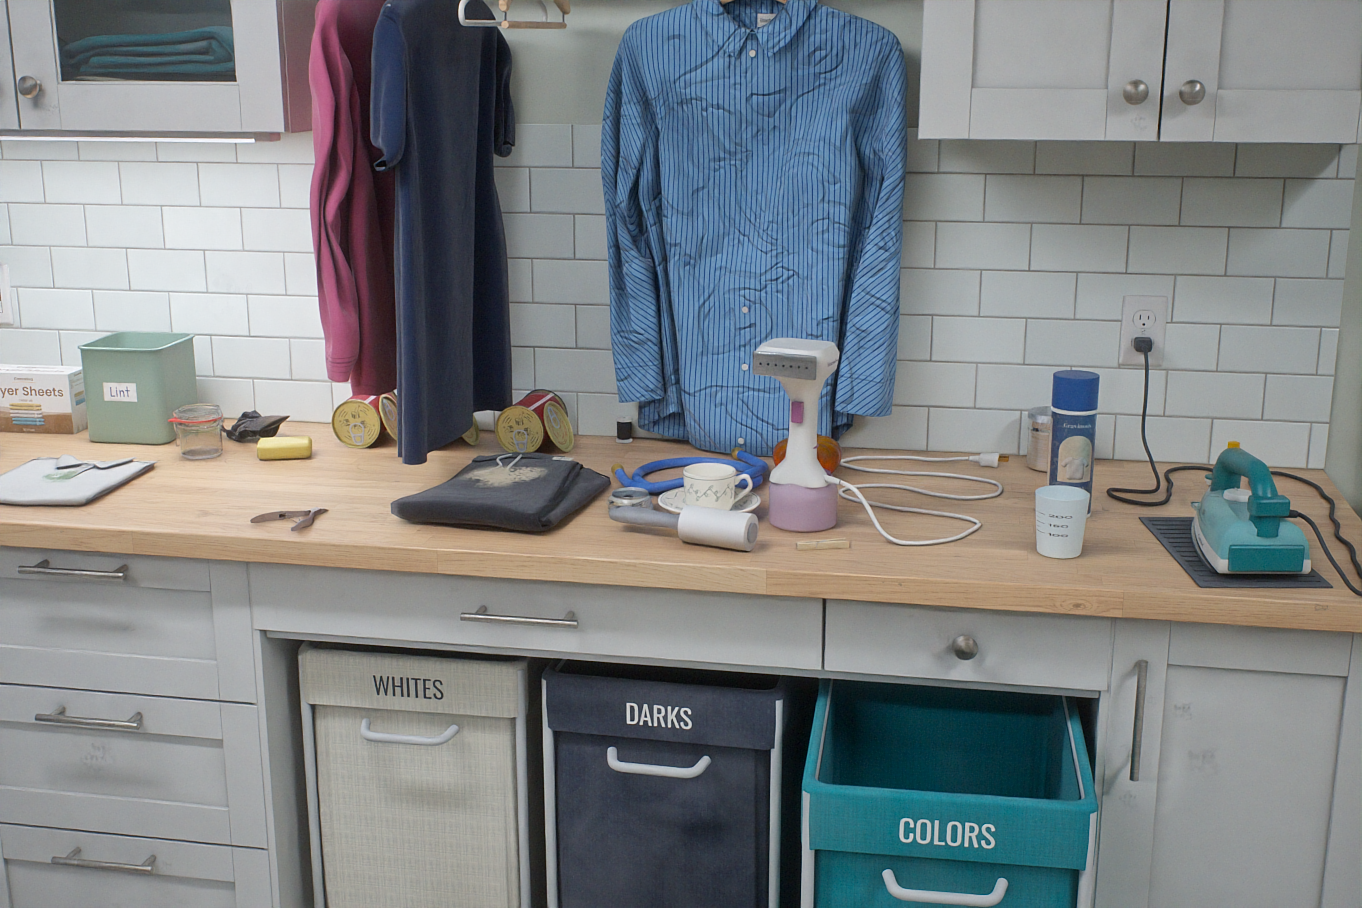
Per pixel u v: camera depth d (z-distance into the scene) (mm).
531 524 2227
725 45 2487
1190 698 2088
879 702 2429
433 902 2467
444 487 2353
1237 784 2105
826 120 2496
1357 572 2074
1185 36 2144
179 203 2832
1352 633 2018
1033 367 2616
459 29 2397
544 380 2784
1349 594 2000
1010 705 2396
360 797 2441
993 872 1952
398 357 2349
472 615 2202
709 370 2638
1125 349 2575
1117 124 2189
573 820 2350
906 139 2482
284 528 2275
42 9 2447
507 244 2735
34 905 2537
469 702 2354
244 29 2393
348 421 2708
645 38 2514
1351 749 2056
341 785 2442
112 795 2455
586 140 2662
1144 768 2116
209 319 2878
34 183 2876
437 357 2421
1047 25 2181
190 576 2321
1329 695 2052
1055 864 1922
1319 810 2093
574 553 2164
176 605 2347
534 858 2476
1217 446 2591
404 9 2212
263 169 2785
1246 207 2489
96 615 2378
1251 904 2144
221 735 2380
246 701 2356
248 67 2407
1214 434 2587
